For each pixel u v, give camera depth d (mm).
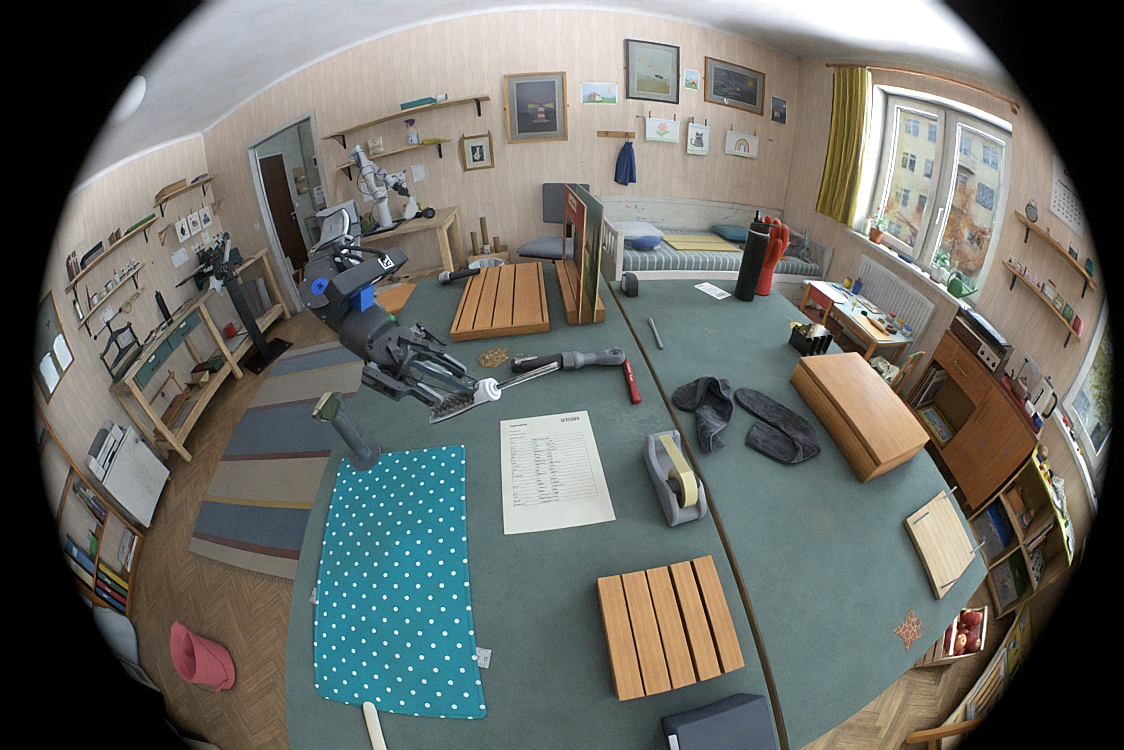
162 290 1194
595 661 310
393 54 1380
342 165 1870
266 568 892
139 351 864
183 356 1550
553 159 2302
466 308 923
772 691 242
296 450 1432
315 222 3474
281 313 2731
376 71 1450
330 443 1486
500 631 341
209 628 520
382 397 683
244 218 1911
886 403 523
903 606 260
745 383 695
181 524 878
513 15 1337
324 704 198
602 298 1001
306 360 2091
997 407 660
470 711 246
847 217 1782
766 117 2029
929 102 634
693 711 231
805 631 294
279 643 650
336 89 1442
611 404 658
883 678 178
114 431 551
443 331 884
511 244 2783
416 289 1122
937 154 851
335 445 573
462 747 201
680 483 450
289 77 1149
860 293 1924
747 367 739
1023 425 464
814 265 2326
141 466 777
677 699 258
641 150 2301
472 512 481
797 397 655
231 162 1451
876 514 409
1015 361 632
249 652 547
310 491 1248
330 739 151
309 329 2487
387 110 1736
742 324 889
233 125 1189
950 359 997
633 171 2374
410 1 853
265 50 576
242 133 1308
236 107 1064
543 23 1425
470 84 1743
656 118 2065
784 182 2498
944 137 705
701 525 454
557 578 403
